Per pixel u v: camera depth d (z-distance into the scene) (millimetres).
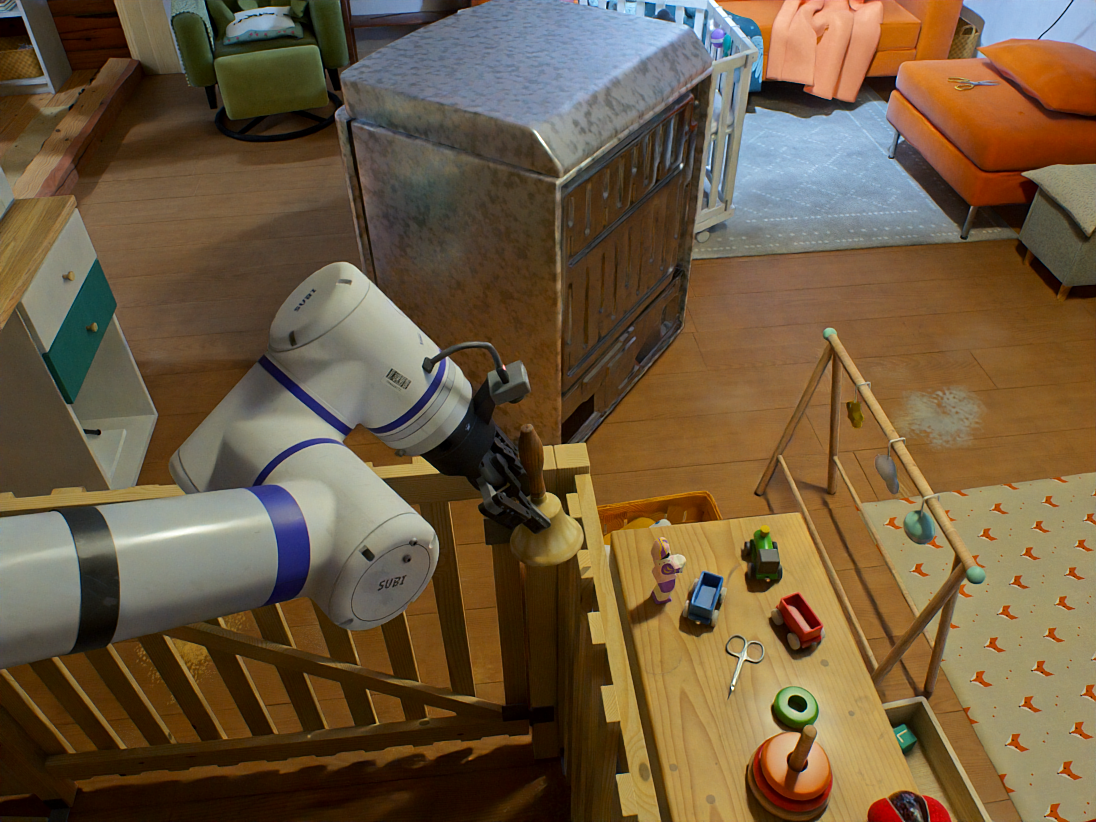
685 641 1123
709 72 2135
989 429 2416
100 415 2400
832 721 1037
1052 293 2915
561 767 1704
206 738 1579
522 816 1633
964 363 2636
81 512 503
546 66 1906
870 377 2590
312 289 721
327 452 663
